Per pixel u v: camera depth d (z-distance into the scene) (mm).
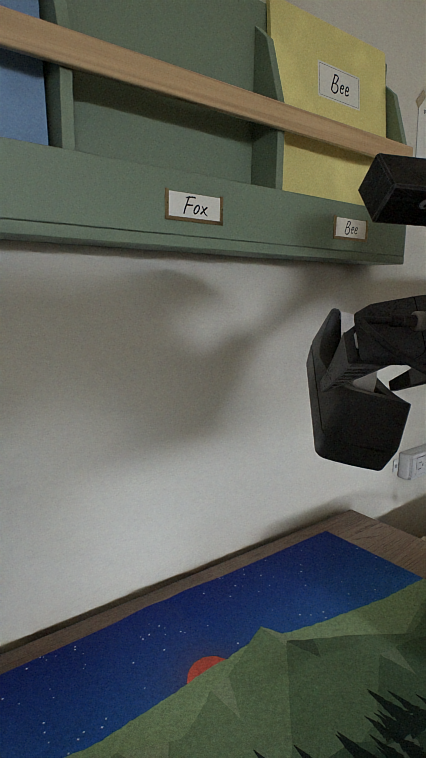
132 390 569
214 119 574
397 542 735
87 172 438
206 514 667
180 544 647
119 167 456
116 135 505
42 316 494
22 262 475
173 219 497
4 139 393
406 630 537
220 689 453
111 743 399
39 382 502
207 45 555
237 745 399
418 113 830
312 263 725
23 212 410
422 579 634
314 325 747
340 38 671
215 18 556
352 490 872
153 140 531
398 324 267
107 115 496
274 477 741
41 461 515
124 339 554
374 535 755
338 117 678
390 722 422
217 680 462
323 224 636
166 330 586
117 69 440
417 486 1014
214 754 391
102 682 461
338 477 841
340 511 859
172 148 546
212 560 687
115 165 453
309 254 628
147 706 435
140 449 588
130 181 465
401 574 645
